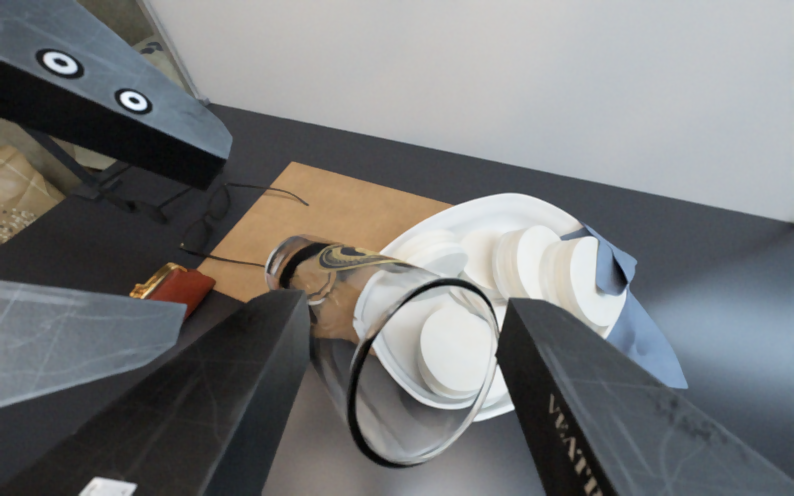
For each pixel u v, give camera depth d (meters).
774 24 0.339
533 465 0.307
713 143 0.451
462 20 0.433
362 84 0.564
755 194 0.488
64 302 0.060
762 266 0.452
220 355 0.067
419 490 0.295
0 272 0.444
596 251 0.331
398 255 0.342
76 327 0.060
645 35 0.381
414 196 0.535
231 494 0.051
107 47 0.082
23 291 0.057
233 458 0.051
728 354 0.374
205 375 0.062
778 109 0.396
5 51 0.066
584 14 0.385
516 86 0.479
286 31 0.532
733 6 0.338
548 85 0.463
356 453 0.313
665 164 0.498
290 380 0.079
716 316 0.404
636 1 0.360
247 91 0.669
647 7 0.361
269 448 0.067
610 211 0.519
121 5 1.229
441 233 0.343
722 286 0.431
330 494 0.293
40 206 0.945
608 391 0.059
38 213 0.940
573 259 0.307
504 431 0.325
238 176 0.573
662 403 0.057
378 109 0.595
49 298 0.059
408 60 0.502
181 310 0.074
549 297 0.324
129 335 0.065
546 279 0.326
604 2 0.370
